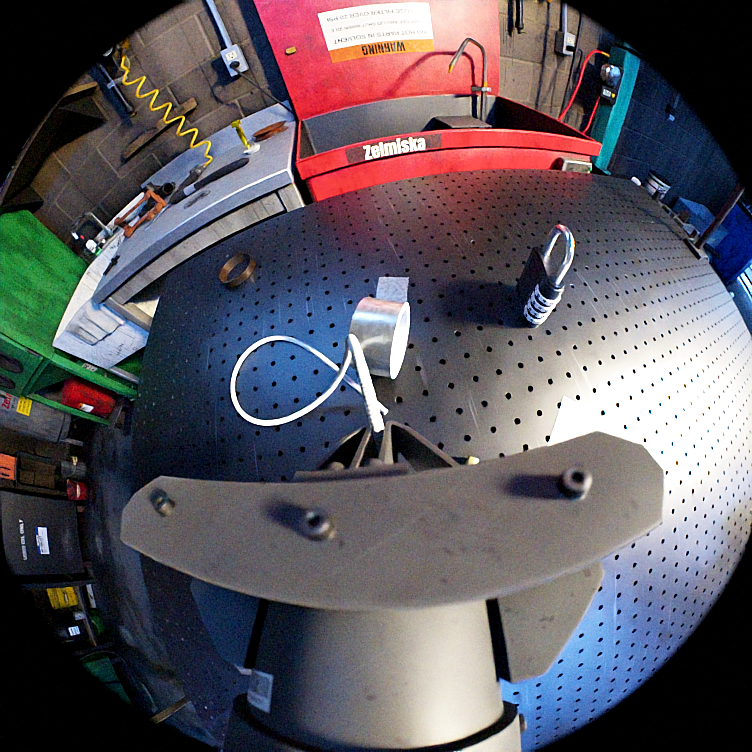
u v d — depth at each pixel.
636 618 0.081
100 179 0.453
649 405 0.169
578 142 0.323
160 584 0.180
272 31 0.256
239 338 0.293
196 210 0.392
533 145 0.358
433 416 0.220
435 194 0.340
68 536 0.822
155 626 0.718
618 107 0.348
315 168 0.388
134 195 0.615
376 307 0.190
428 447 0.082
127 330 0.648
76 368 0.639
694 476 0.119
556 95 0.495
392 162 0.414
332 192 0.458
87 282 0.692
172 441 0.254
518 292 0.243
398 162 0.416
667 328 0.190
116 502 1.119
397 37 0.338
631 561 0.116
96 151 0.343
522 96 0.547
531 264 0.202
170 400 0.279
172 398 0.281
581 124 0.598
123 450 1.272
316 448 0.223
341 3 0.204
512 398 0.209
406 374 0.235
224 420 0.251
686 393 0.156
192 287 0.363
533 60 0.368
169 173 0.601
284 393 0.250
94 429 1.435
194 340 0.309
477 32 0.289
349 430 0.225
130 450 1.258
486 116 0.618
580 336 0.215
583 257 0.252
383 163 0.414
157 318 0.358
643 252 0.238
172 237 0.407
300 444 0.227
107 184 0.494
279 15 0.207
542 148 0.363
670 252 0.228
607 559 0.128
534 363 0.216
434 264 0.281
